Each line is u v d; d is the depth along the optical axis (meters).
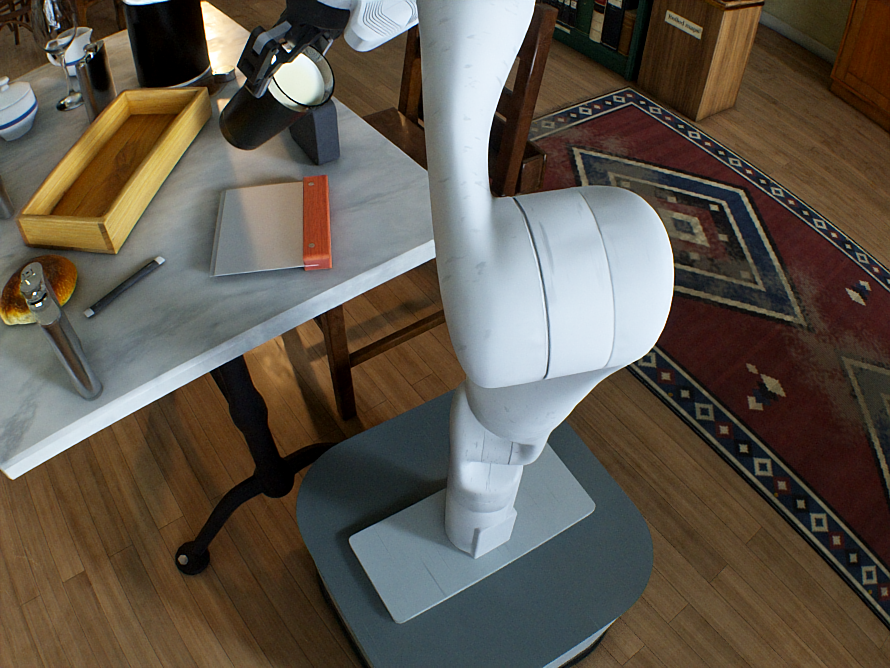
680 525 1.272
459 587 0.878
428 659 0.816
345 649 1.088
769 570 1.199
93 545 1.169
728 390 1.497
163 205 0.757
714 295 1.705
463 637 0.839
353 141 0.853
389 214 0.755
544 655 0.824
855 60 2.466
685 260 1.790
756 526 1.268
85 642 1.029
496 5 0.300
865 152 2.351
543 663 0.816
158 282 0.671
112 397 0.572
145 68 0.916
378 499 0.973
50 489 1.238
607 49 2.496
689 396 1.482
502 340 0.283
